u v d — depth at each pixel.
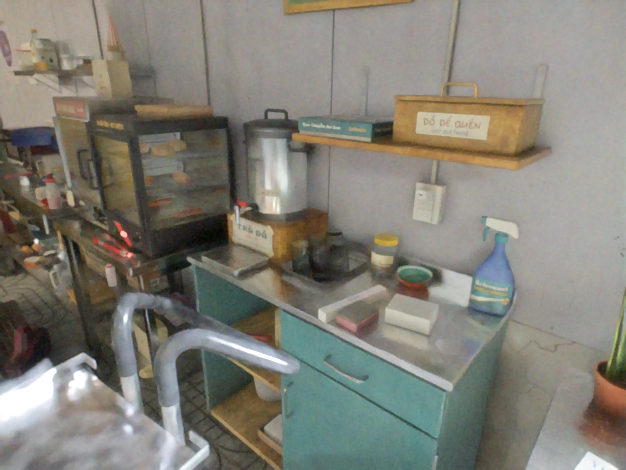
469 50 1.074
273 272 1.332
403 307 1.047
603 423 0.831
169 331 2.036
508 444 1.316
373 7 1.217
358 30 1.270
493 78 1.054
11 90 3.733
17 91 3.627
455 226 1.233
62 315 2.520
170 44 1.936
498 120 0.855
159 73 2.063
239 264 1.335
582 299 1.057
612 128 0.920
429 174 1.243
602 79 0.909
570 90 0.953
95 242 1.580
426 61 1.156
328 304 1.145
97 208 1.703
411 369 0.907
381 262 1.293
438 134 0.946
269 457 1.492
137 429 0.590
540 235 1.082
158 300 0.812
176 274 2.379
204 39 1.757
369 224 1.446
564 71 0.950
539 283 1.117
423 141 0.974
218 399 1.727
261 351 0.624
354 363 1.018
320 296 1.187
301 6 1.367
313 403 1.175
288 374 0.644
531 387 1.213
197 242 1.623
